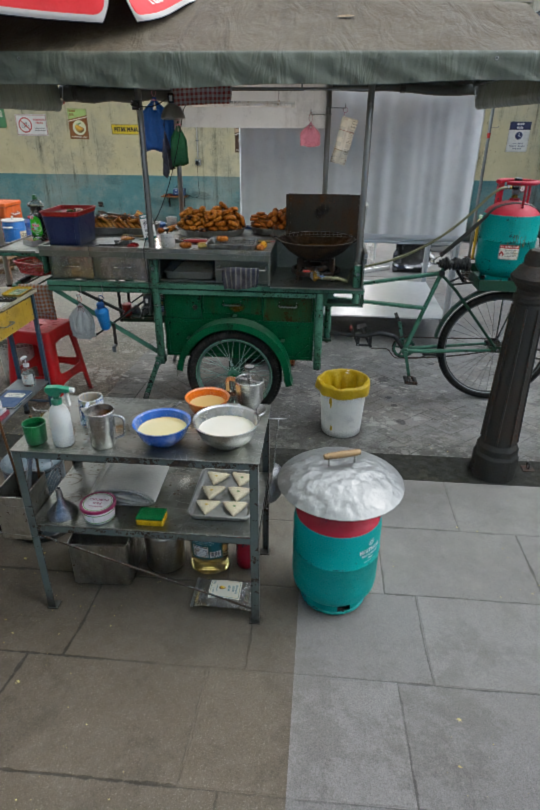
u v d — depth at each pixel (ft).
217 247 10.043
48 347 11.115
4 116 28.147
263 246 10.012
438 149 12.820
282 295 10.334
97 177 29.087
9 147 28.800
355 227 11.149
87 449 5.856
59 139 28.413
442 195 13.228
